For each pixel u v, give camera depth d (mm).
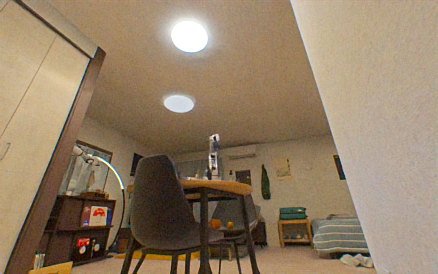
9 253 1329
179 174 1291
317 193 4371
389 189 562
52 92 1738
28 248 1402
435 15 330
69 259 2665
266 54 2455
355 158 773
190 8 1898
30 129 1543
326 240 2740
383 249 672
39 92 1643
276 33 2177
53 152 1669
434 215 409
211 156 1403
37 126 1590
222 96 3273
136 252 3501
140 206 986
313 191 4413
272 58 2518
